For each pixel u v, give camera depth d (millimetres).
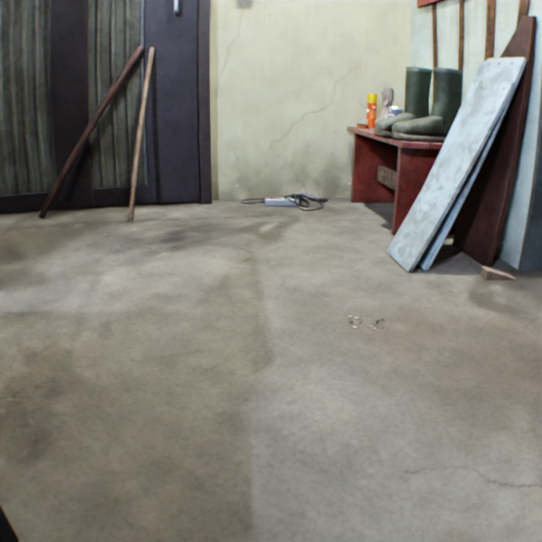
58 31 1862
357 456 714
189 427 776
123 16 1921
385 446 734
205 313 1188
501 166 1439
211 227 1912
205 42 1998
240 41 2090
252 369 953
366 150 2277
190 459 702
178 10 1926
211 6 2001
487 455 695
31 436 715
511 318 1167
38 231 1866
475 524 560
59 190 2156
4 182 2118
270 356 1002
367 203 2366
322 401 854
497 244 1635
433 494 626
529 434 733
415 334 1095
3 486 595
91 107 2064
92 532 544
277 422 796
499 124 1330
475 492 620
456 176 1404
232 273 1445
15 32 1845
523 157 1427
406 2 2110
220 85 2159
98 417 784
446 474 663
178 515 591
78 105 2019
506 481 633
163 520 580
